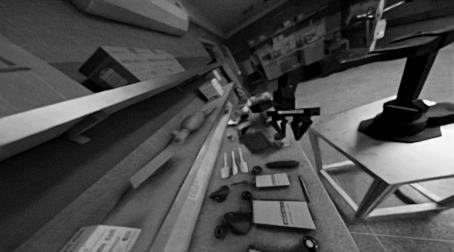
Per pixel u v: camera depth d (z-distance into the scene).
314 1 3.498
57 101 0.196
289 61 4.735
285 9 3.674
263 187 0.549
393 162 0.409
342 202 0.979
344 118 0.659
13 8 0.344
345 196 0.911
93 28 0.513
